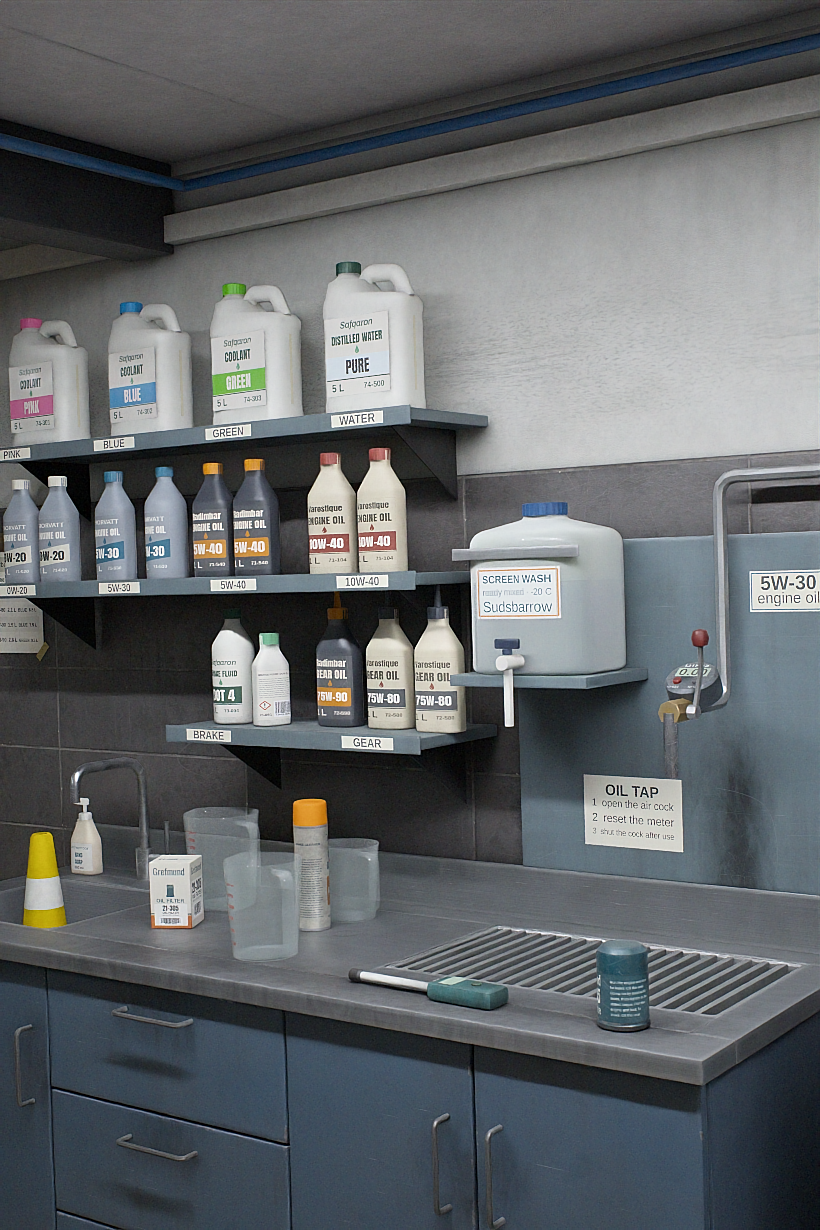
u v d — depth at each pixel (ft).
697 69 8.914
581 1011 7.858
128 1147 9.102
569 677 8.850
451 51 9.286
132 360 11.023
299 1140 8.511
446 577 9.655
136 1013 9.204
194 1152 8.948
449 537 10.315
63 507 11.315
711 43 9.134
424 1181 8.031
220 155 11.374
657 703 9.367
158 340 10.874
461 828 10.355
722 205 9.136
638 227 9.455
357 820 10.860
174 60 9.294
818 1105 8.206
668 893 9.376
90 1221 9.522
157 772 11.967
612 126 9.382
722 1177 7.256
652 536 9.457
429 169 10.160
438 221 10.294
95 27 8.698
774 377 8.994
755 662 8.994
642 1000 7.500
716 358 9.197
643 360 9.472
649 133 9.243
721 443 9.201
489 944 9.342
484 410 10.147
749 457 9.075
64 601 11.989
